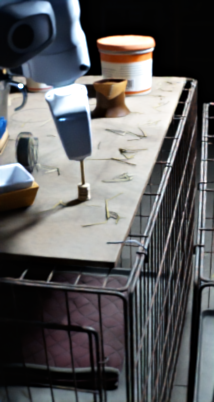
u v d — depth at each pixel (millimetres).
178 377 1627
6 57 686
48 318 1746
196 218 2562
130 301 711
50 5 711
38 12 685
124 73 1490
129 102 1470
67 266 2163
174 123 3863
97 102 1359
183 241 1514
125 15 8174
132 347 744
